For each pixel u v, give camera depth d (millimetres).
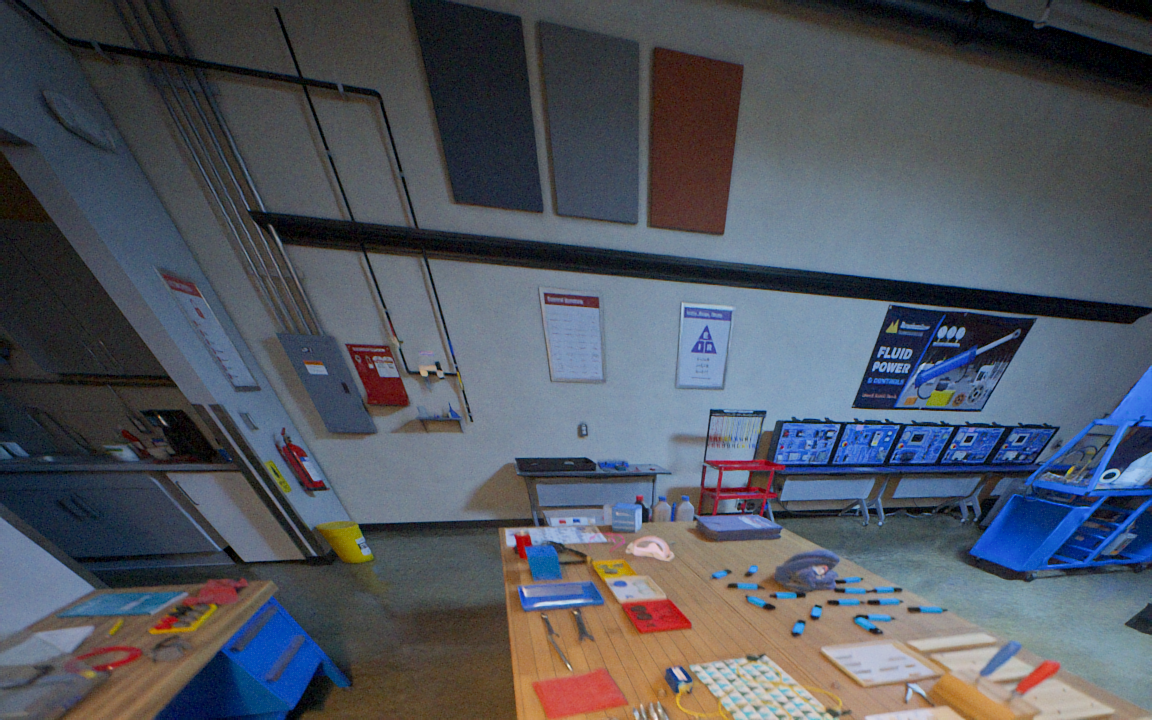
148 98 2282
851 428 4378
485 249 2966
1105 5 2731
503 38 2352
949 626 1243
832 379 4215
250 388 2995
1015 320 4147
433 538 4268
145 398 2927
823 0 2349
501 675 2337
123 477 2879
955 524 5405
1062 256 3816
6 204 2220
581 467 3915
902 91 2847
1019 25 2547
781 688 951
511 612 1227
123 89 2247
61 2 2043
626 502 4333
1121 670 2590
